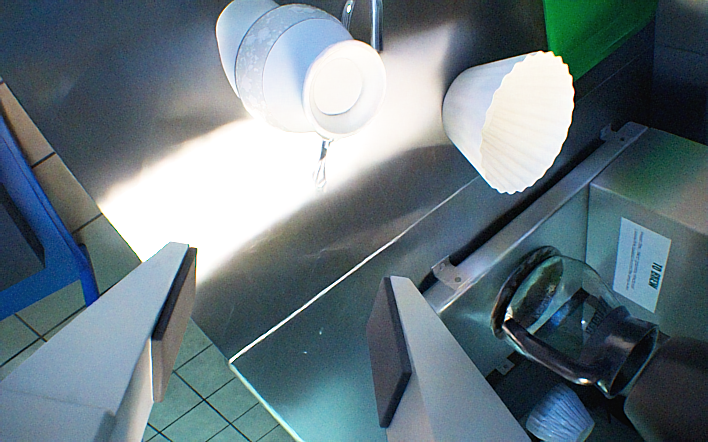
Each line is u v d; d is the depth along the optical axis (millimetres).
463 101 435
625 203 591
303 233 447
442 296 565
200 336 1553
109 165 321
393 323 99
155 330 81
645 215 572
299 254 456
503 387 810
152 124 326
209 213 383
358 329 556
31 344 1223
